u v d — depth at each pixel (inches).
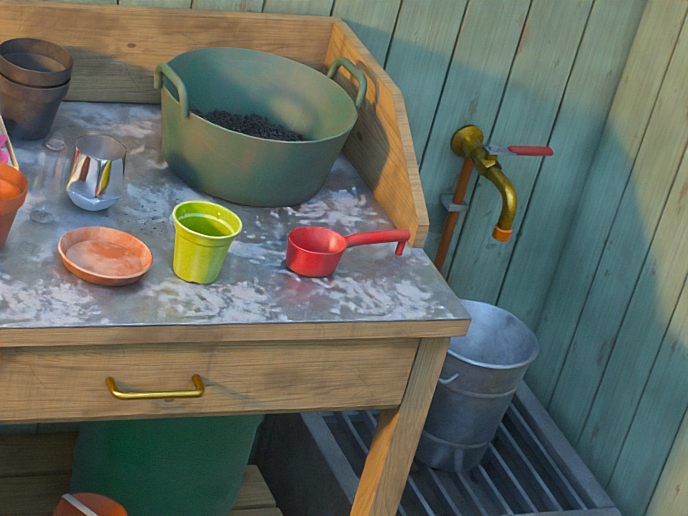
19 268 100.58
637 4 130.55
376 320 104.44
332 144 111.03
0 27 113.24
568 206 138.36
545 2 127.70
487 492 132.69
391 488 113.21
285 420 135.29
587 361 137.31
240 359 103.15
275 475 136.92
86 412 101.32
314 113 118.01
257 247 108.04
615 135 133.99
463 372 127.26
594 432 136.58
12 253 101.65
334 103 116.80
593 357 136.61
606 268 135.05
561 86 132.10
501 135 132.56
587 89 133.05
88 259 102.43
